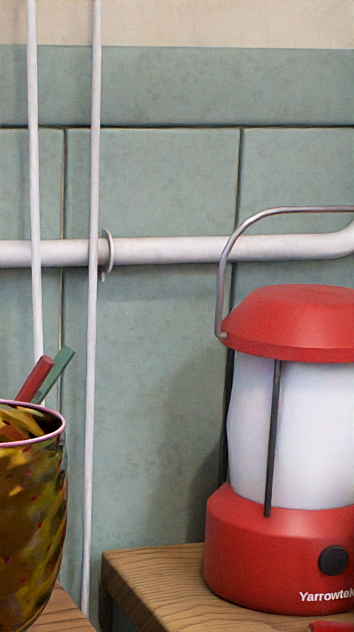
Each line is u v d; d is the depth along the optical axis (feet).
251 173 3.020
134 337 3.076
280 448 2.764
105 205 2.960
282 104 2.984
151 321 3.074
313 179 3.061
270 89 2.966
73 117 2.879
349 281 3.165
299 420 2.739
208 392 3.166
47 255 2.895
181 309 3.082
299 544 2.789
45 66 2.830
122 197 2.963
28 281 2.973
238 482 2.874
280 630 2.788
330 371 2.713
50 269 2.977
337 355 2.666
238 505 2.860
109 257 2.927
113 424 3.132
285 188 3.052
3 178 2.886
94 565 3.239
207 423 3.191
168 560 3.124
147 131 2.931
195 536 3.281
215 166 2.993
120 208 2.970
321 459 2.762
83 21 2.849
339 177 3.075
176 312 3.082
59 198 2.931
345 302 2.713
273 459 2.763
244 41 2.945
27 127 2.889
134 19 2.873
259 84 2.956
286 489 2.798
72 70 2.846
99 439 3.136
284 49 2.954
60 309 3.035
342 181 3.080
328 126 3.053
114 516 3.210
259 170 3.023
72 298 3.009
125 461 3.171
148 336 3.084
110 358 3.078
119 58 2.863
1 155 2.869
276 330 2.690
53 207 2.933
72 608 2.694
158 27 2.891
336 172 3.070
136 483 3.196
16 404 2.272
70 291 3.003
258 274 3.103
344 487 2.808
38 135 2.875
